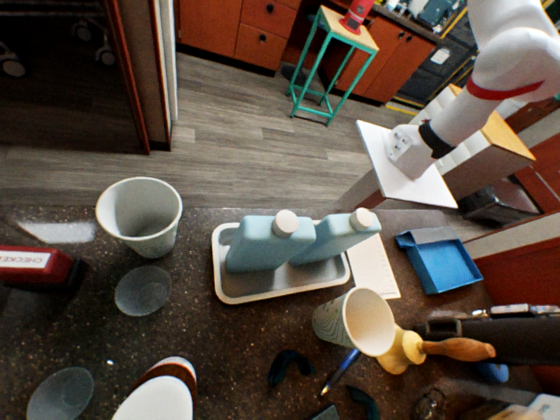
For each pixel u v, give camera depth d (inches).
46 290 10.01
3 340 8.84
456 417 14.28
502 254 21.08
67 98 53.82
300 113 88.27
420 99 139.03
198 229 13.95
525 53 16.53
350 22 62.79
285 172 69.22
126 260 11.71
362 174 83.89
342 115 100.09
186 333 11.15
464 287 20.67
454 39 108.63
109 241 11.84
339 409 12.04
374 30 81.53
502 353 11.09
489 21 20.36
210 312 11.99
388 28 81.81
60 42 61.19
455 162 71.16
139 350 10.19
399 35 84.68
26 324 9.28
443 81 128.41
